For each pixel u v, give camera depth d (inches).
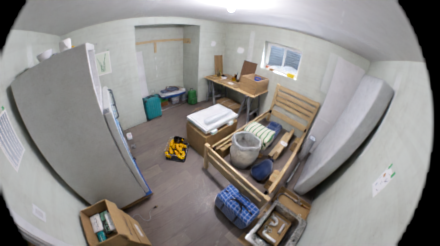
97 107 26.09
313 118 93.39
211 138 79.52
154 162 79.35
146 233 43.63
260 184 71.45
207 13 71.08
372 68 37.31
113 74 75.53
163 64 127.78
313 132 88.65
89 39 50.79
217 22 111.58
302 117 99.07
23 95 7.92
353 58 51.41
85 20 32.59
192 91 136.75
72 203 22.61
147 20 71.81
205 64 130.15
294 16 40.52
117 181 39.41
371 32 13.42
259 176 70.28
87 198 30.81
